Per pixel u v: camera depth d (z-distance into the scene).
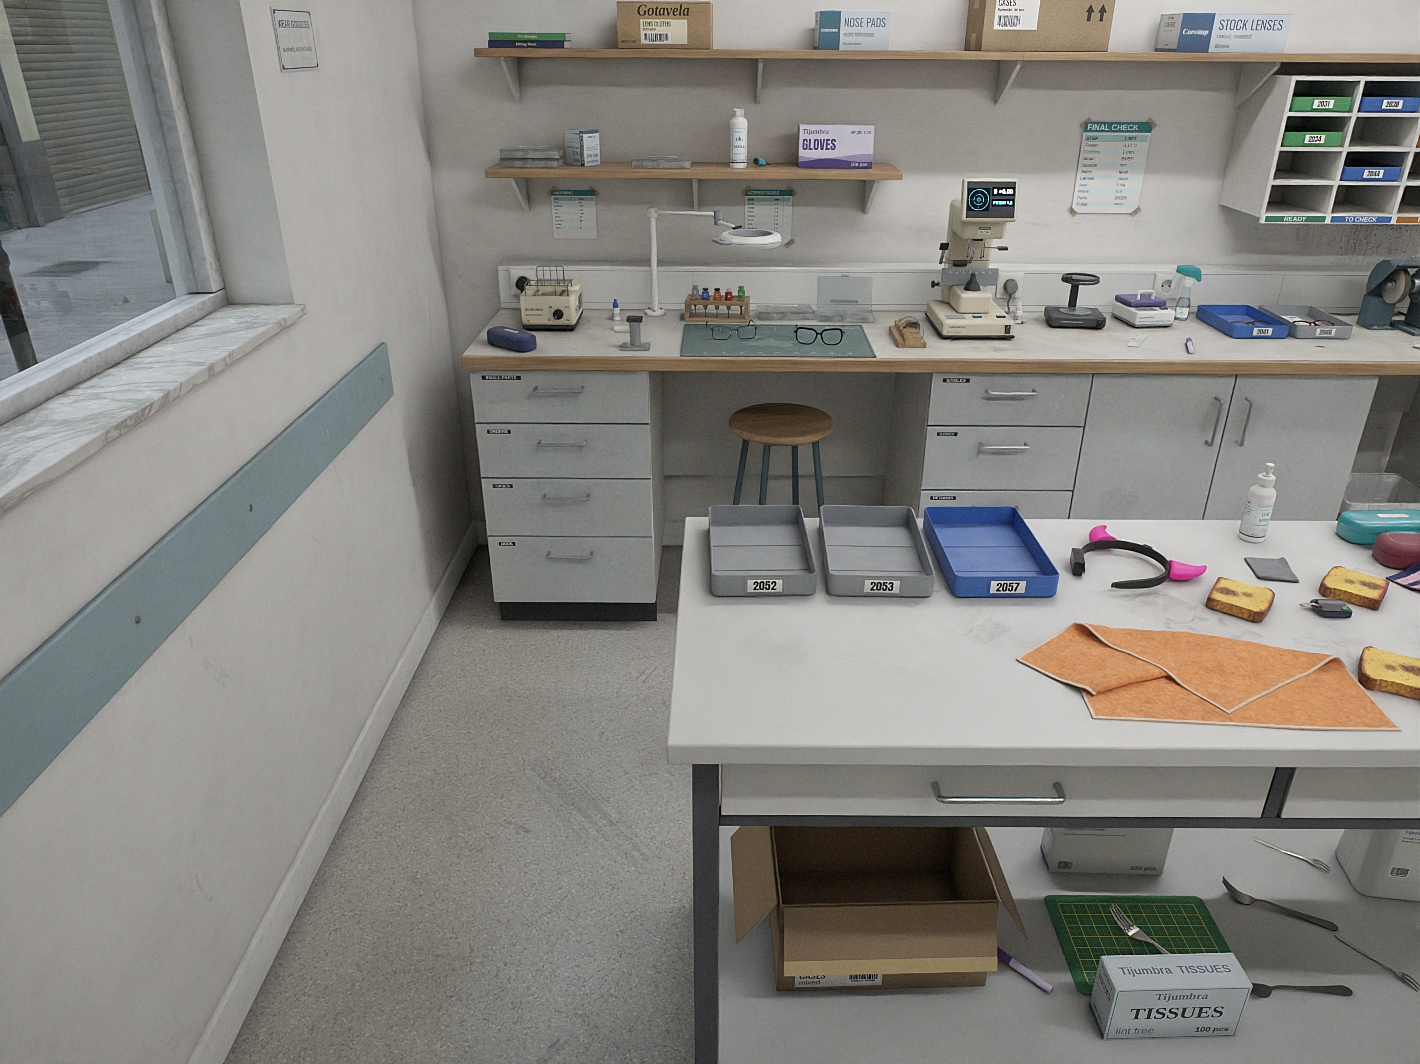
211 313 2.064
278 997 1.955
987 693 1.342
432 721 2.747
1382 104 2.804
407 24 2.899
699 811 1.326
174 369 1.716
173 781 1.681
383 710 2.682
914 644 1.450
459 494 3.502
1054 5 2.759
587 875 2.245
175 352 1.808
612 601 3.113
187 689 1.724
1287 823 1.343
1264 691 1.341
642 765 2.586
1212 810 1.329
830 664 1.402
